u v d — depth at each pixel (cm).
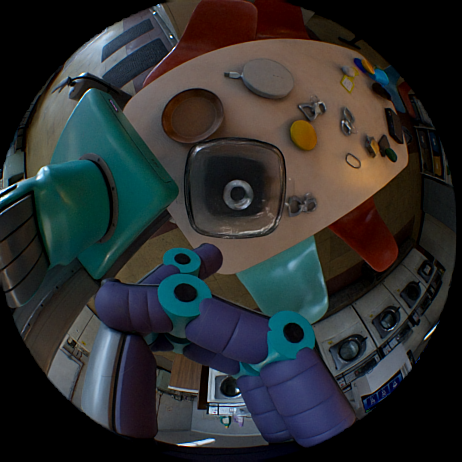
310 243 69.1
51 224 7.0
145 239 47.1
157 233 120.6
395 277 106.3
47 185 5.8
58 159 12.2
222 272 44.1
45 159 75.2
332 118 25.8
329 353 95.8
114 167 14.3
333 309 134.7
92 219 12.4
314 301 51.9
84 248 12.6
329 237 121.7
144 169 15.5
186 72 22.1
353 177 32.0
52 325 7.4
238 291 145.2
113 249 19.1
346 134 26.3
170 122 27.6
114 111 13.1
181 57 35.1
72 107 57.3
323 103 23.5
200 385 113.1
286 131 28.9
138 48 42.6
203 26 16.6
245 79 21.6
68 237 9.3
